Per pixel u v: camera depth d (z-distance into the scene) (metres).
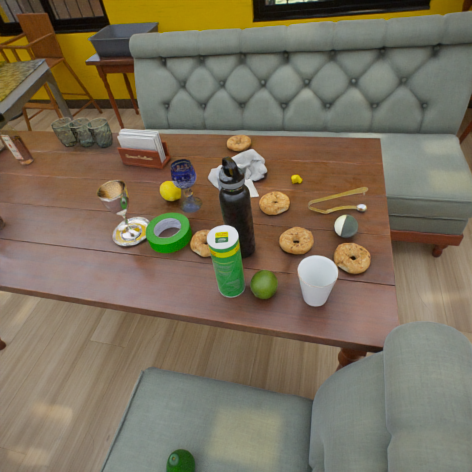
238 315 0.786
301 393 1.358
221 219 1.015
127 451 0.918
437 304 1.551
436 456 0.444
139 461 0.893
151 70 1.985
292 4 2.475
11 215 1.153
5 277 0.957
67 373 1.536
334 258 0.844
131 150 1.220
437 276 1.651
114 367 1.529
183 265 0.909
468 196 1.435
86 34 2.943
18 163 1.389
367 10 2.379
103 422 1.373
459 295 1.568
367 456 0.597
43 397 1.474
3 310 1.826
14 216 1.147
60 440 1.347
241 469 0.853
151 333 1.625
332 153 1.177
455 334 0.552
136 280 0.893
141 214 1.077
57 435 1.361
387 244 0.875
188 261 0.920
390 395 0.542
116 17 2.782
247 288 0.834
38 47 2.969
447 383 0.497
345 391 0.714
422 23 1.561
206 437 0.913
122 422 0.979
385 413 0.600
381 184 1.037
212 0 2.529
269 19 2.531
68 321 1.728
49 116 3.478
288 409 0.944
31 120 3.462
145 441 0.930
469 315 1.497
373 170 1.088
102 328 1.676
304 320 0.757
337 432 0.685
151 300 0.844
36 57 3.046
